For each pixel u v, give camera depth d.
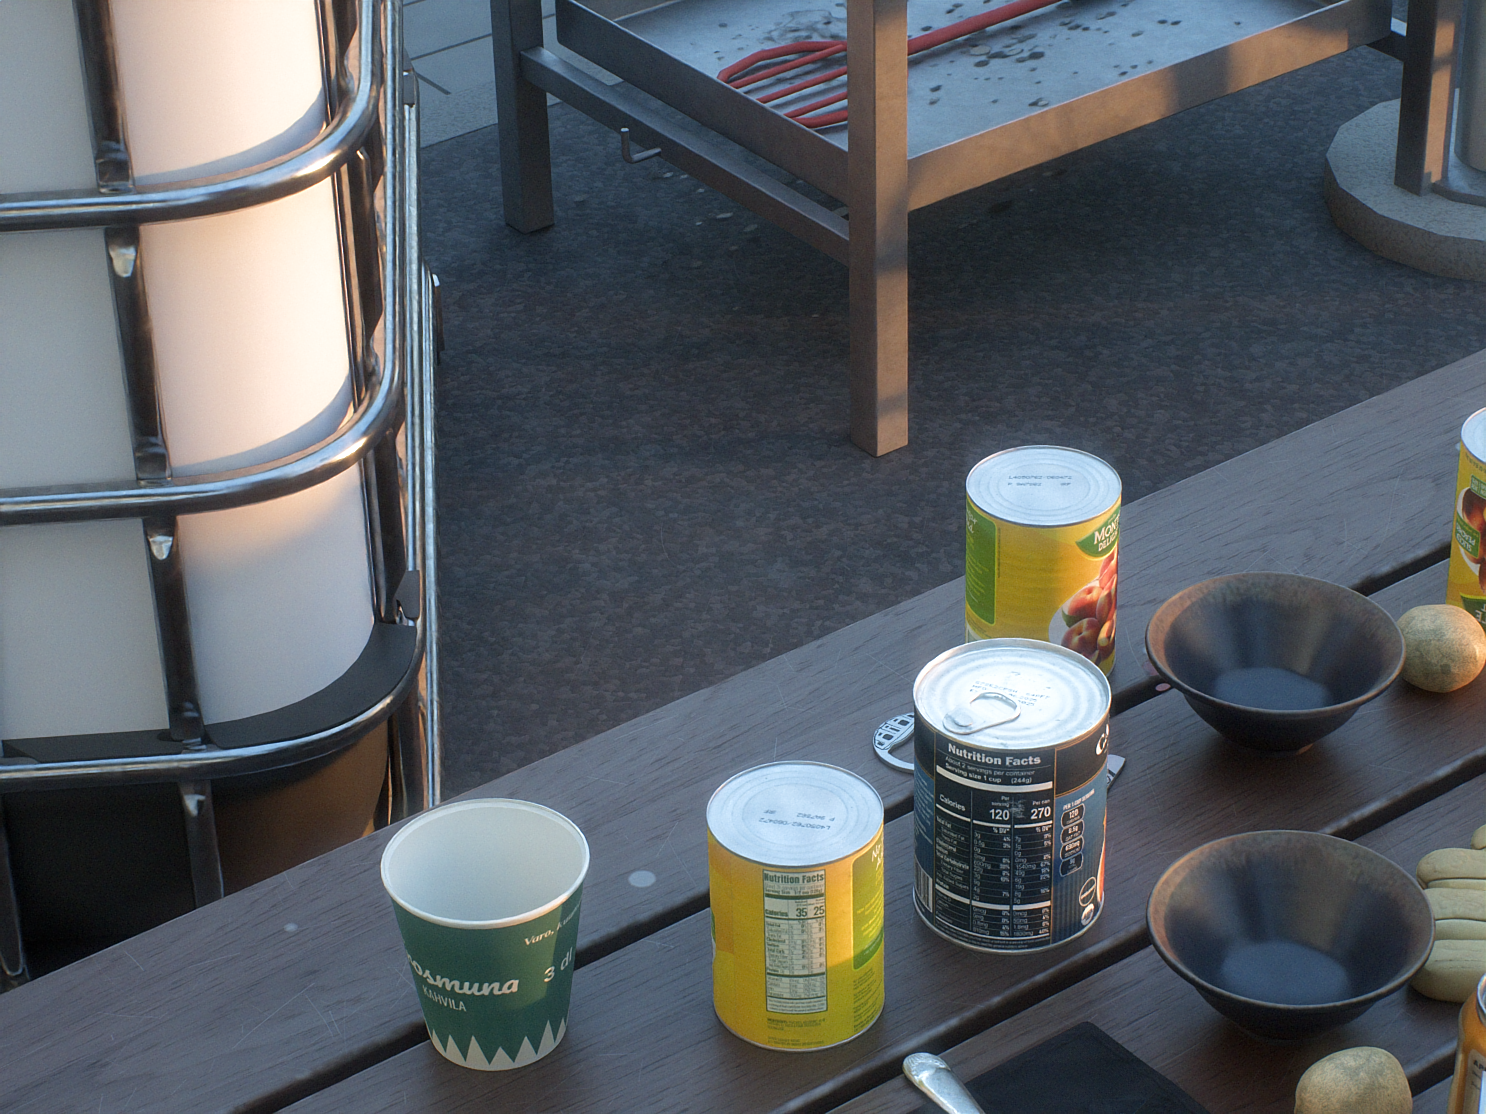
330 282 2.398
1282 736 1.705
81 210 2.221
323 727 2.465
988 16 3.694
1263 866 1.596
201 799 2.482
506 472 3.405
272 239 2.318
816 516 3.321
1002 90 3.584
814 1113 1.545
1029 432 3.440
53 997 1.611
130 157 2.230
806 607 3.191
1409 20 3.658
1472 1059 1.399
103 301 2.294
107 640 2.429
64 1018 1.599
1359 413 2.017
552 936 1.522
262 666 2.463
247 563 2.418
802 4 3.779
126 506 2.334
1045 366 3.548
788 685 1.805
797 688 1.802
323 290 2.386
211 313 2.315
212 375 2.337
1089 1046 1.560
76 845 2.513
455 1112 1.537
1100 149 3.957
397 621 2.577
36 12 2.187
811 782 1.561
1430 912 1.546
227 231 2.292
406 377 2.880
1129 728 1.764
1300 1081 1.483
